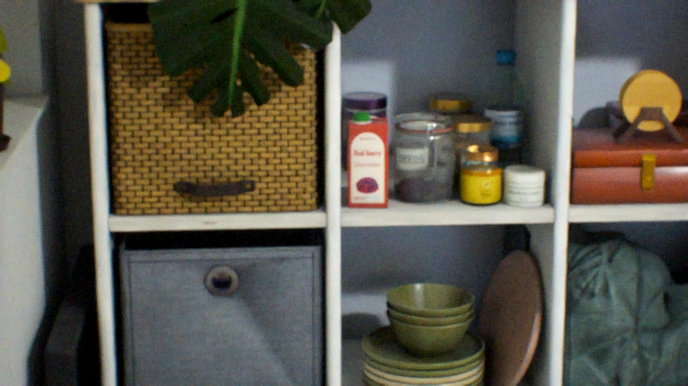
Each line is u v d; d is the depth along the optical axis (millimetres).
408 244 2783
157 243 2721
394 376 2486
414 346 2520
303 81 2305
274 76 2298
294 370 2425
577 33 2704
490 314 2632
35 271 2351
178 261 2363
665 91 2402
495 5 2681
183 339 2397
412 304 2608
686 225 2810
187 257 2363
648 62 2726
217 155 2323
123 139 2307
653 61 2726
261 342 2409
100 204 2318
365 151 2355
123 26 2259
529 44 2557
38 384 2361
